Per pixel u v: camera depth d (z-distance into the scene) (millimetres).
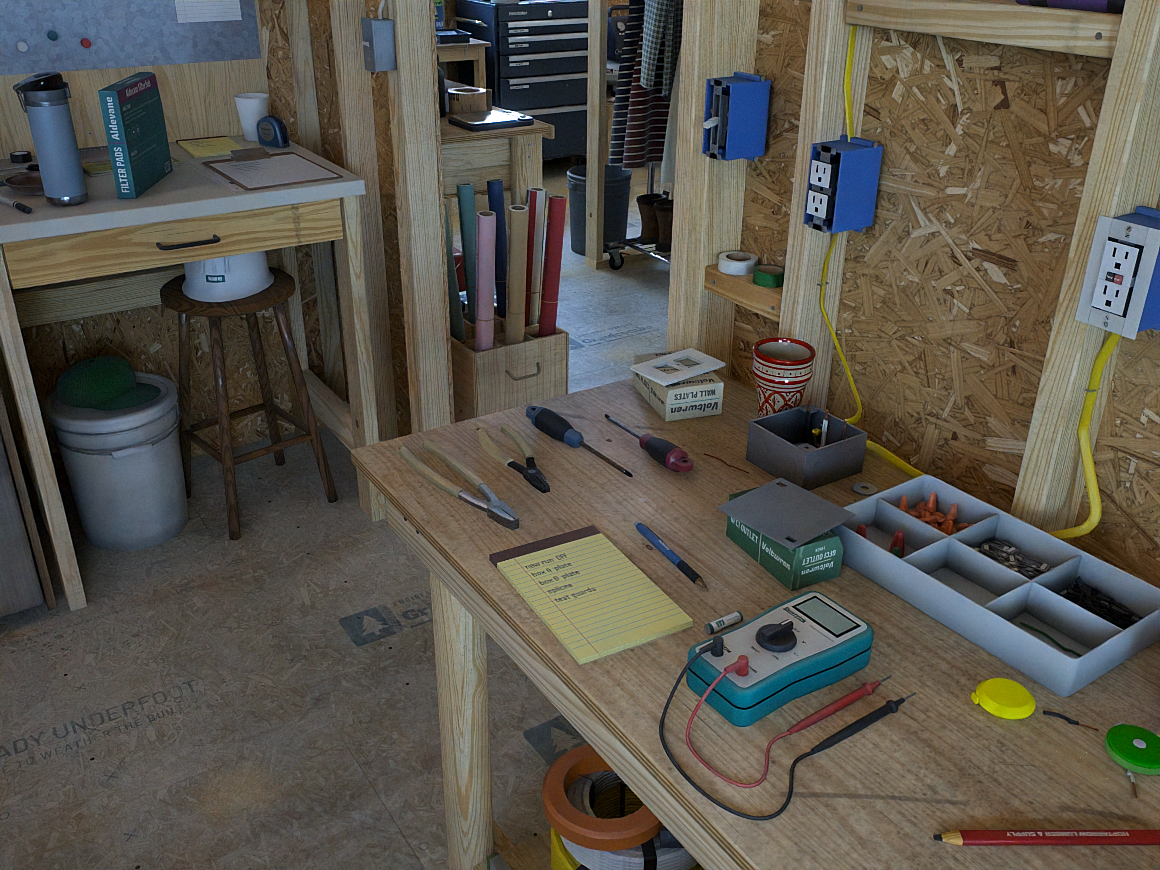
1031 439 1187
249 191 2335
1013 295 1253
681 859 1464
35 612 2481
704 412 1464
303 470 3102
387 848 1879
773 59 1486
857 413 1404
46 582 2457
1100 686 974
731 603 1082
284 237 2428
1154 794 857
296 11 2888
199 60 2741
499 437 1405
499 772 2047
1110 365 1157
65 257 2193
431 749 2099
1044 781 868
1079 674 950
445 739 1543
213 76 2777
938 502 1231
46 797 1977
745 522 1113
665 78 4114
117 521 2664
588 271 4763
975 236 1277
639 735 911
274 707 2202
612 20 6228
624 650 1012
